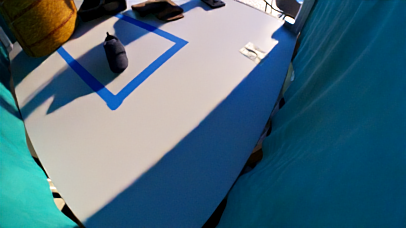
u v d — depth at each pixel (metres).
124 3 0.599
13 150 0.218
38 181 0.228
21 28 0.343
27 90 0.404
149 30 0.538
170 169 0.307
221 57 0.469
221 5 0.635
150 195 0.277
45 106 0.374
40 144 0.312
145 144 0.334
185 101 0.390
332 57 0.162
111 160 0.311
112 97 0.394
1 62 0.414
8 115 0.272
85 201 0.256
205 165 0.312
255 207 0.147
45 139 0.321
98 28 0.561
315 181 0.084
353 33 0.115
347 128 0.092
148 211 0.259
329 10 0.253
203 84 0.417
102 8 0.614
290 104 0.280
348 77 0.111
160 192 0.281
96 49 0.493
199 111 0.377
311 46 0.346
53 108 0.371
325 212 0.053
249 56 0.475
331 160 0.083
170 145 0.334
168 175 0.300
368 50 0.081
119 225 0.238
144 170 0.304
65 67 0.454
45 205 0.201
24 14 0.314
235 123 0.361
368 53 0.081
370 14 0.080
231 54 0.477
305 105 0.227
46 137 0.324
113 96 0.395
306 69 0.295
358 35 0.108
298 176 0.114
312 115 0.172
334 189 0.058
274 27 0.576
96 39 0.523
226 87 0.413
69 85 0.414
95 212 0.246
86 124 0.352
